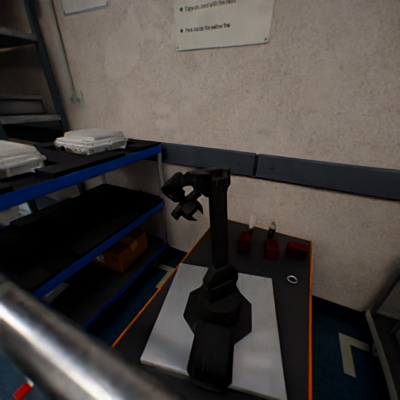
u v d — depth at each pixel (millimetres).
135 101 1148
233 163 1028
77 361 93
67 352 97
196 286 716
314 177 891
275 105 859
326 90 766
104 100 1240
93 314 959
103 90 1212
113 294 1058
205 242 964
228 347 491
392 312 1017
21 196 573
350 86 733
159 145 1102
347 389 878
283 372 494
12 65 1468
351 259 993
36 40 1165
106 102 1240
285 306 670
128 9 955
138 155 970
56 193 1970
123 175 1448
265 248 898
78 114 1388
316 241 1032
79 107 1356
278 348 540
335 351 1008
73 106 1376
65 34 1163
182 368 497
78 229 954
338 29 687
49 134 1588
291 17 724
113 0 968
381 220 868
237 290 605
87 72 1208
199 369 450
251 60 828
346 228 943
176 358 516
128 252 1201
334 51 713
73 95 1322
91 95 1268
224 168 485
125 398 82
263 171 979
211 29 840
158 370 508
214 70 904
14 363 101
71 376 89
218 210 484
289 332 595
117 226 981
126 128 1258
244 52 827
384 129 742
